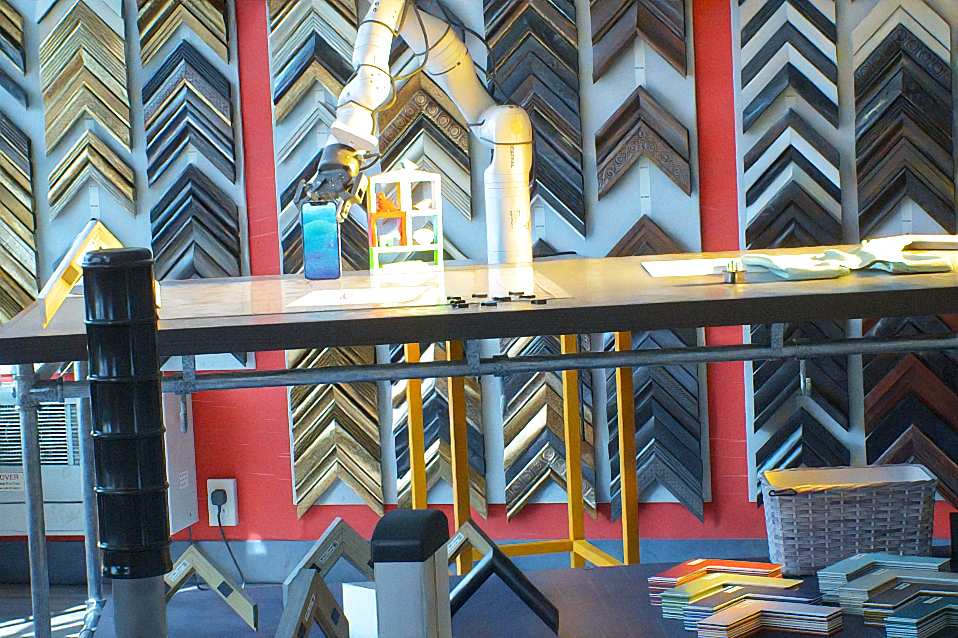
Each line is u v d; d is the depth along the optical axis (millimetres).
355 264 5949
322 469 6029
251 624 4353
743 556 5832
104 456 1509
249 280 4667
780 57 5662
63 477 6006
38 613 3820
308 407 6020
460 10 5847
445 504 5995
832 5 5629
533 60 5793
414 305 3929
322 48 5919
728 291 3932
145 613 1520
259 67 5989
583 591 4581
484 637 4236
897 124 5614
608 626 4276
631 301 3835
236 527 6127
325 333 3756
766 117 5706
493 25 5806
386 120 5897
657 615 4346
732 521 5836
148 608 1520
